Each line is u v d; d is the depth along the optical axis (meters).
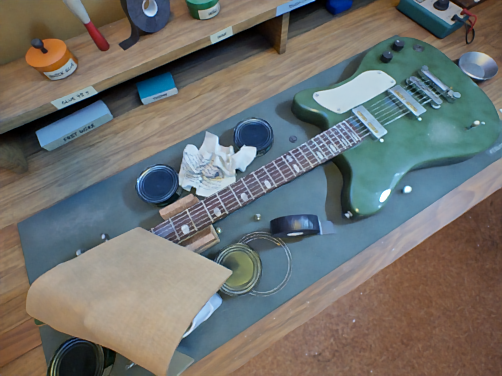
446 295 1.183
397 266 1.239
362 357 1.099
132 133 0.521
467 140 0.431
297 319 0.379
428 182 0.450
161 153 0.491
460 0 0.628
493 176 0.458
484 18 0.620
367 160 0.422
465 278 1.208
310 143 0.425
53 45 0.397
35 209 0.462
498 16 0.622
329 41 0.607
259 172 0.407
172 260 0.275
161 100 0.552
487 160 0.463
